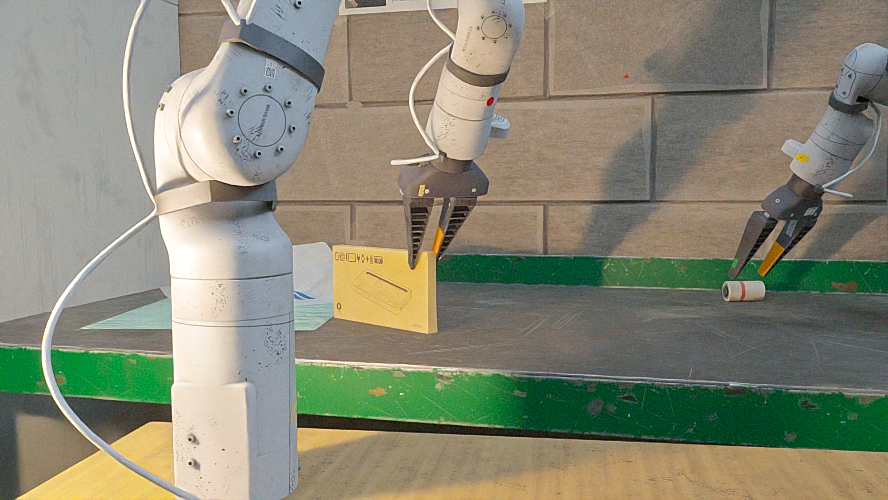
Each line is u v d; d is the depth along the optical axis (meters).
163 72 1.634
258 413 0.585
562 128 1.508
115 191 1.494
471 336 1.035
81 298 1.409
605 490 0.616
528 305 1.291
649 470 0.658
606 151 1.491
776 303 1.295
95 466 0.676
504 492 0.614
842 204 1.402
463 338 1.022
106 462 0.685
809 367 0.852
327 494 0.612
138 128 1.558
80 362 0.983
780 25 1.399
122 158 1.512
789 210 1.189
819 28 1.383
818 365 0.861
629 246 1.495
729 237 1.451
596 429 0.828
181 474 0.585
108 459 0.693
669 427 0.809
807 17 1.386
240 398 0.572
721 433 0.797
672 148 1.461
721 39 1.423
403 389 0.879
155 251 1.617
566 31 1.490
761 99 1.416
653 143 1.474
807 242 1.418
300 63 0.573
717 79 1.430
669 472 0.653
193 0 1.678
